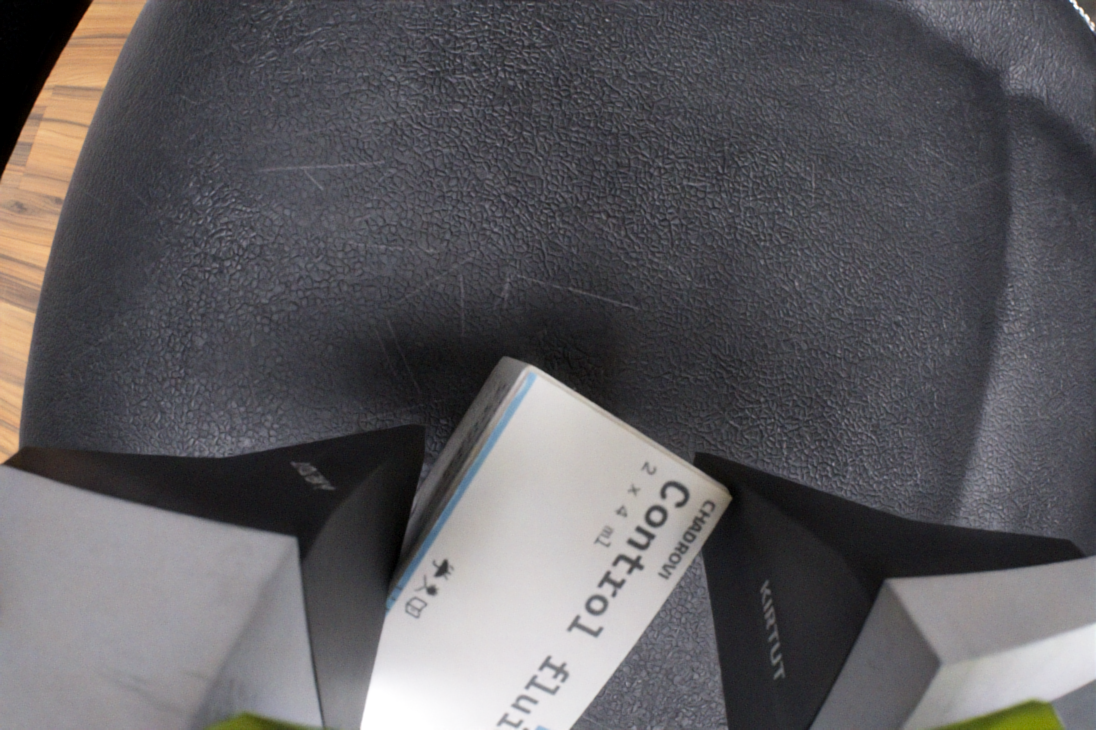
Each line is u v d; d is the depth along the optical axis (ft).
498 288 0.512
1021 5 0.485
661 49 0.514
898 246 0.529
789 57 0.521
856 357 0.530
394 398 0.508
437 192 0.505
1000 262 0.547
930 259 0.531
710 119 0.518
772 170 0.523
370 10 0.495
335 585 0.178
